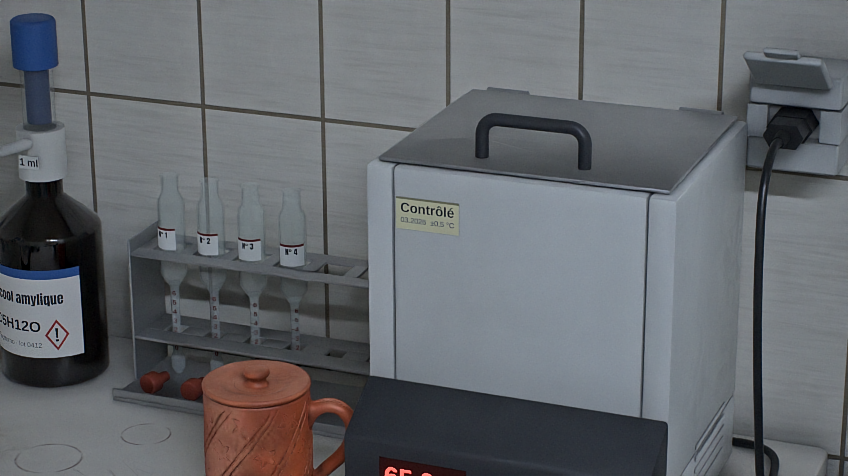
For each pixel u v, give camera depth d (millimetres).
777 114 1662
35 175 1898
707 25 1738
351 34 1863
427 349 1617
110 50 1962
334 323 1966
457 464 1581
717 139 1626
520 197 1546
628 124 1661
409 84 1858
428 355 1618
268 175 1941
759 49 1728
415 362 1625
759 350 1620
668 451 1570
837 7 1693
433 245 1586
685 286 1554
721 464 1746
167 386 1934
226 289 1999
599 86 1791
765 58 1609
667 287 1525
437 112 1856
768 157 1602
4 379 1962
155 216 2002
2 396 1926
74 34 1971
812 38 1709
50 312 1912
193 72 1936
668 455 1572
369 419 1615
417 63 1848
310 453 1671
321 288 1959
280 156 1930
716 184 1606
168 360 1991
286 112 1913
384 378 1638
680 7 1742
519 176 1554
